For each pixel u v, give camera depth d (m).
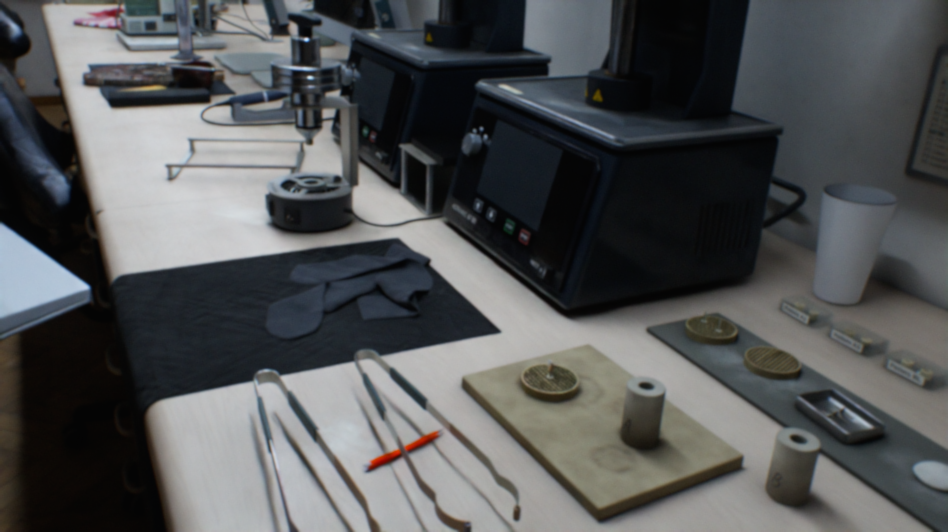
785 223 1.360
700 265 1.121
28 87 5.909
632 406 0.768
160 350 0.939
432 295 1.102
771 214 1.384
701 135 1.037
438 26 1.601
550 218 1.084
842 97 1.231
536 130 1.137
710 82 1.117
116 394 2.583
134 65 2.376
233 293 1.082
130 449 2.331
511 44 1.596
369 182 1.546
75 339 2.890
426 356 0.953
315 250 1.226
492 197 1.212
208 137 1.787
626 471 0.748
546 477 0.758
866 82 1.192
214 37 2.911
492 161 1.223
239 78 2.391
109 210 1.350
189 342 0.959
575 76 1.371
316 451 0.779
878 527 0.716
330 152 1.722
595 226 1.018
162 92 2.063
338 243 1.260
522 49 1.611
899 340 1.041
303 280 1.121
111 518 2.073
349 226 1.329
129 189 1.450
